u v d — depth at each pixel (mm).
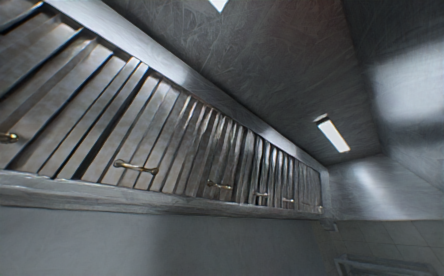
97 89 295
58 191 218
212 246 536
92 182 256
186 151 401
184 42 413
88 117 262
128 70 326
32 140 344
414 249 1014
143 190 301
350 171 1138
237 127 572
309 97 589
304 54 438
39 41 247
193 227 521
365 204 989
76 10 277
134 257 375
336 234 1393
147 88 366
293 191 770
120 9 348
